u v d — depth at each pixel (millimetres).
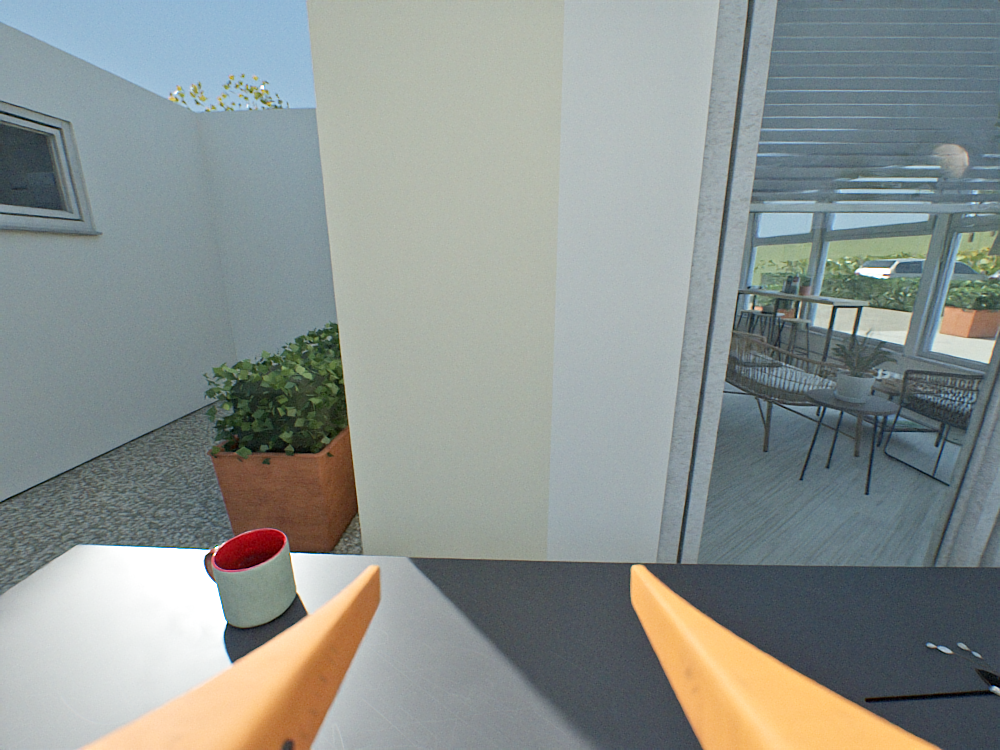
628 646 513
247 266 3995
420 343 722
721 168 645
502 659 497
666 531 824
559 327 704
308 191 3784
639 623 546
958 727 412
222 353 4040
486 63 604
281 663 85
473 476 788
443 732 418
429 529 824
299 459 1720
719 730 79
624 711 437
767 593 593
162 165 3309
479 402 747
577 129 622
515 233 666
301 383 1747
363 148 642
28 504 2248
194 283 3671
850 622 541
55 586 607
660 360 711
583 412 743
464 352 723
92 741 405
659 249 663
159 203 3288
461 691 459
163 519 2123
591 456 765
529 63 601
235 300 4091
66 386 2603
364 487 805
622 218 653
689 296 700
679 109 608
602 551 820
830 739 64
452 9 587
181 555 676
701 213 664
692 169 629
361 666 489
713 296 725
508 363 725
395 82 615
